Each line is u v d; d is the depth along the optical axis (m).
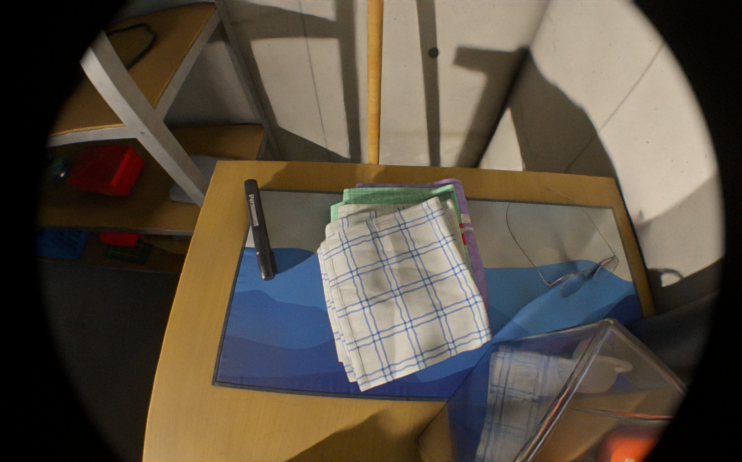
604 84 0.426
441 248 0.318
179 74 0.485
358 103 0.859
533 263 0.345
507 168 0.814
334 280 0.312
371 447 0.266
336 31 0.666
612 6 0.378
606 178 0.407
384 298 0.296
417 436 0.271
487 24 0.633
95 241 1.149
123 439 0.944
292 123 0.935
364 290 0.299
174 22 0.545
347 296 0.299
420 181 0.397
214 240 0.355
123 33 0.545
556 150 0.573
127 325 1.138
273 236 0.355
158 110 0.444
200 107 0.872
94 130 0.420
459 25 0.641
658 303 0.326
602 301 0.325
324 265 0.327
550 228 0.365
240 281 0.330
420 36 0.671
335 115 0.902
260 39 0.682
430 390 0.286
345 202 0.357
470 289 0.295
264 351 0.299
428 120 0.908
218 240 0.355
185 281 0.332
